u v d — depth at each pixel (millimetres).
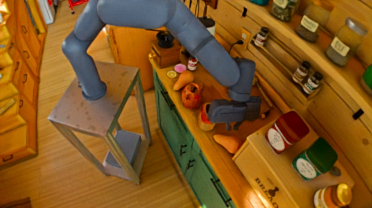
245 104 616
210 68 474
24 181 1208
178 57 984
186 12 444
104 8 379
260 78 932
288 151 526
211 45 456
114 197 1307
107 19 399
